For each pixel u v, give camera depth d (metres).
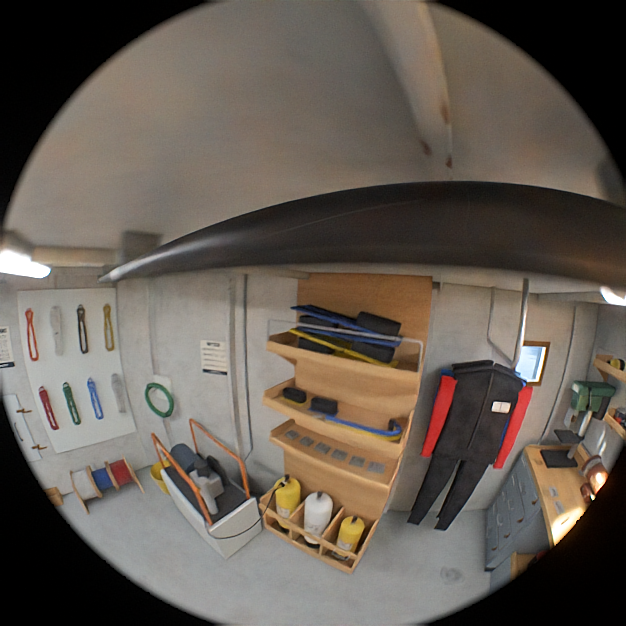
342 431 0.892
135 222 0.257
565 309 0.953
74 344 1.032
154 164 0.123
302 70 0.060
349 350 0.997
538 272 0.072
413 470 1.358
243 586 0.627
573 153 0.052
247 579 0.693
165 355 1.449
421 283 0.970
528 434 1.069
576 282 0.062
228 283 1.365
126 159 0.103
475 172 0.122
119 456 1.271
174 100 0.065
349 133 0.109
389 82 0.063
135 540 0.661
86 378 1.110
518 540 0.486
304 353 1.022
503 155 0.090
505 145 0.081
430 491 1.027
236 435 1.472
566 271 0.061
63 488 0.615
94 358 1.192
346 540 0.884
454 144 0.099
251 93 0.073
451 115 0.075
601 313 0.782
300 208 0.080
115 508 0.843
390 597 0.565
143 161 0.114
